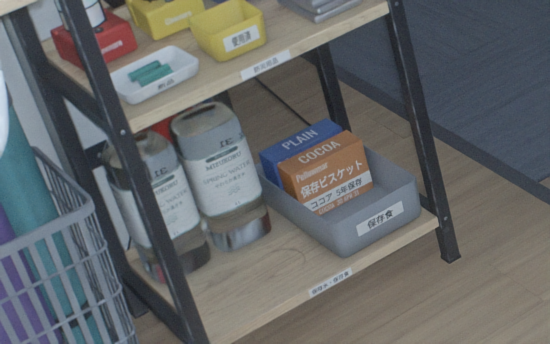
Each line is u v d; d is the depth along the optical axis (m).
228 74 1.982
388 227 2.296
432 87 2.883
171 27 2.108
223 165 2.247
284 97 2.956
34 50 2.100
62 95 2.053
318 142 2.392
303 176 2.322
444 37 3.056
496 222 2.464
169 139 2.434
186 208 2.244
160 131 2.423
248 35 2.013
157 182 2.190
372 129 2.792
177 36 2.109
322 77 2.447
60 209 2.239
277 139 2.817
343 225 2.231
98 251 2.067
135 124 1.921
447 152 2.678
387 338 2.246
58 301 2.059
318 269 2.257
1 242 1.997
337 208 2.388
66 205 2.188
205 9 2.172
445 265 2.383
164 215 2.221
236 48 2.011
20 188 2.075
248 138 2.838
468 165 2.629
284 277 2.253
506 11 3.112
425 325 2.258
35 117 2.226
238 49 2.014
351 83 2.956
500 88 2.836
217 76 1.982
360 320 2.295
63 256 2.168
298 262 2.281
